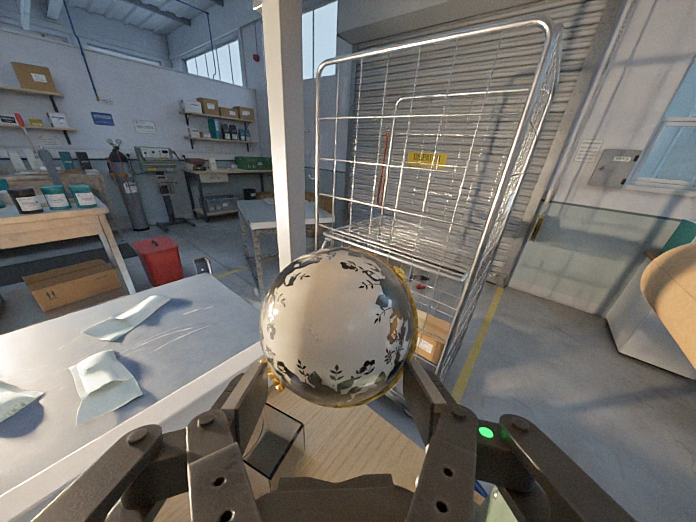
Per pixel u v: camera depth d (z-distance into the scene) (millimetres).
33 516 231
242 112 4256
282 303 95
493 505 269
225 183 4676
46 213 1395
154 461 71
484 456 78
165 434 81
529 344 1936
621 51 1795
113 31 5338
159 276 2193
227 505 50
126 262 2745
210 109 3872
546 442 73
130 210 3522
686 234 1696
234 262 2925
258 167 4961
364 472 362
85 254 2833
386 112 3031
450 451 64
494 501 271
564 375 1669
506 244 2643
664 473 1150
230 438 74
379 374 99
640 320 1754
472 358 1760
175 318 575
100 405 373
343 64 3256
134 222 3606
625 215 2049
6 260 2603
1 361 435
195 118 3954
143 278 2459
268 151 4859
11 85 2553
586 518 52
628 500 1047
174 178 4001
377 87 2998
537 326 2159
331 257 108
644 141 1861
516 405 1439
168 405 328
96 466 64
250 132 4728
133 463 65
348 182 3717
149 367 447
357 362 89
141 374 433
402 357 111
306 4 3365
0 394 369
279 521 53
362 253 124
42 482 245
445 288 2683
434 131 2744
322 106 3688
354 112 3306
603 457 1202
